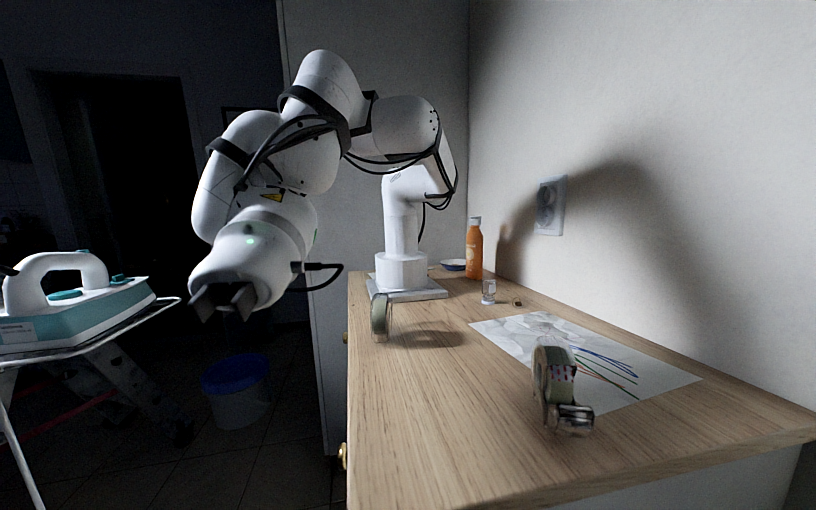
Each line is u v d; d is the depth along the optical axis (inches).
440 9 34.64
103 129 134.24
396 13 33.82
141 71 77.06
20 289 15.45
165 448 50.58
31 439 53.72
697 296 14.09
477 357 15.10
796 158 10.69
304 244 11.08
